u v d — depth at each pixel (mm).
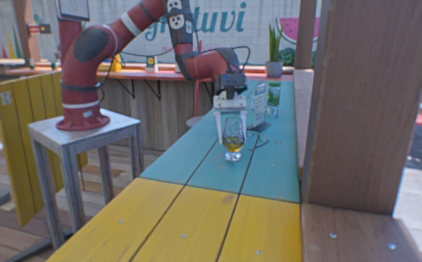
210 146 852
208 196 584
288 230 477
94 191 2316
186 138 922
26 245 1708
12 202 2163
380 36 373
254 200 568
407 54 369
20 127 1231
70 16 915
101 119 1056
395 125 399
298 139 770
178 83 2828
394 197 429
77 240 457
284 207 543
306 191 481
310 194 471
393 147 408
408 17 357
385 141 409
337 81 406
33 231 1833
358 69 393
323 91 416
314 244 378
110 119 1101
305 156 563
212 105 2780
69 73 948
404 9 356
